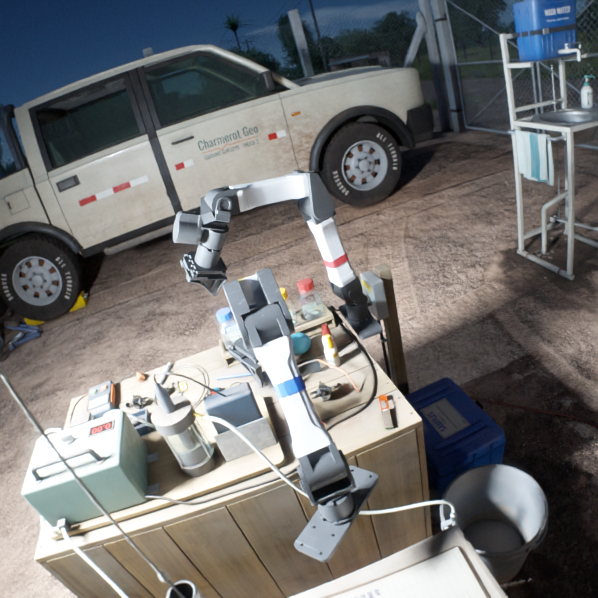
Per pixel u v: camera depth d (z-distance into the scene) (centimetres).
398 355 155.7
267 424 88.3
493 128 593.0
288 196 103.3
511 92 209.9
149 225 352.2
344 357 115.2
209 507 82.5
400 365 157.9
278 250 361.5
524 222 294.3
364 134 371.8
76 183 318.3
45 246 331.6
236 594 98.3
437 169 460.9
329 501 69.0
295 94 340.2
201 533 85.1
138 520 81.9
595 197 301.9
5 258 324.4
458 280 249.3
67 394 245.6
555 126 188.7
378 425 91.0
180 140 326.3
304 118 350.1
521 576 101.0
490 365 180.8
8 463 197.9
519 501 107.3
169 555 85.6
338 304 260.7
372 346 216.1
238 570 93.9
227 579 94.5
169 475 89.5
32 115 300.6
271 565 96.3
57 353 298.6
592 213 279.5
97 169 319.6
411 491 98.7
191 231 95.0
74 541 79.2
